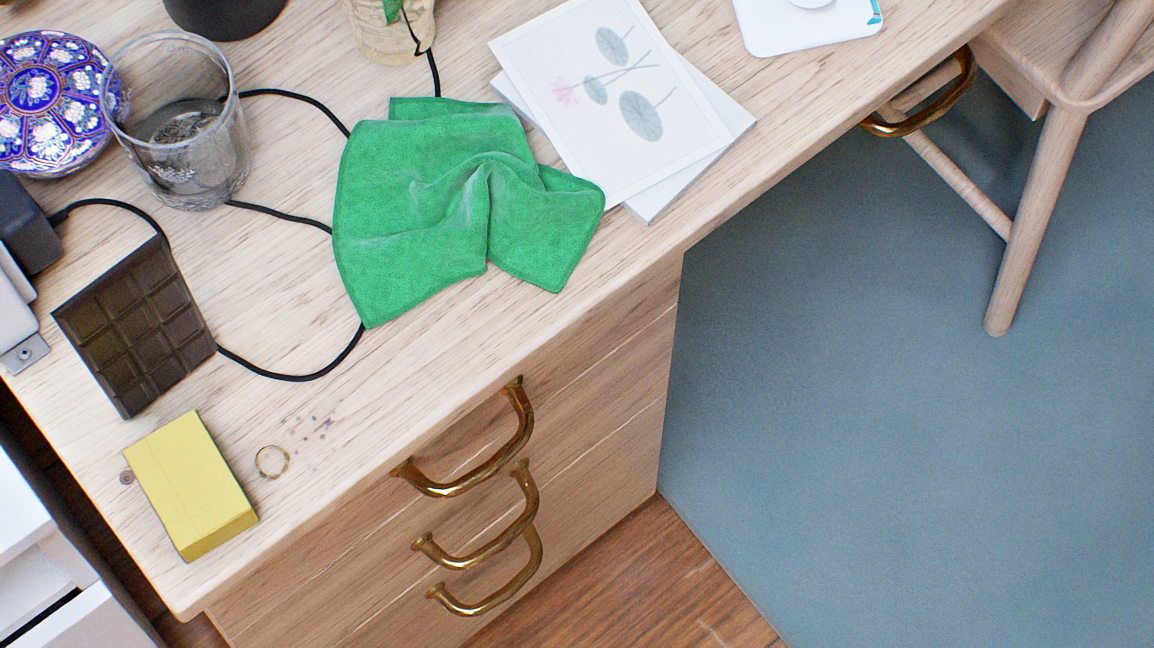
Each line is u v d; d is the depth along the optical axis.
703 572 1.913
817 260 2.040
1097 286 2.024
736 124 1.250
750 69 1.277
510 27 1.292
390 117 1.264
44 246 1.182
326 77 1.279
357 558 1.396
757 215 2.061
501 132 1.226
